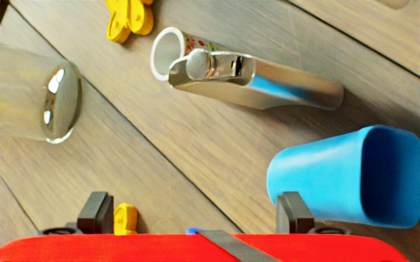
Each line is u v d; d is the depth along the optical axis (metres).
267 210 0.642
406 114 0.554
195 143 0.721
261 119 0.662
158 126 0.766
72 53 0.908
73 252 0.174
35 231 0.915
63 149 0.892
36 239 0.193
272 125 0.652
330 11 0.622
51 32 0.953
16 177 0.967
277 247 0.178
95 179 0.835
